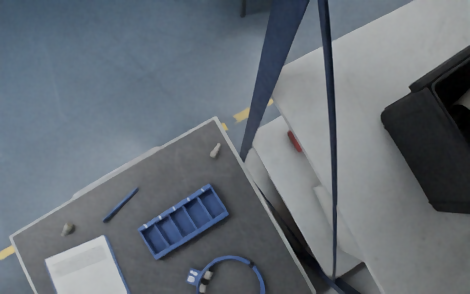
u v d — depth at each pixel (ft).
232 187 2.539
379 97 1.284
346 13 6.131
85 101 5.863
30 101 5.869
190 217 2.431
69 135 5.771
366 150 1.252
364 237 1.204
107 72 5.943
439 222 1.211
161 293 2.421
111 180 2.545
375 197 1.226
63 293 2.401
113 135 5.770
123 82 5.912
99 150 5.731
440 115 0.869
